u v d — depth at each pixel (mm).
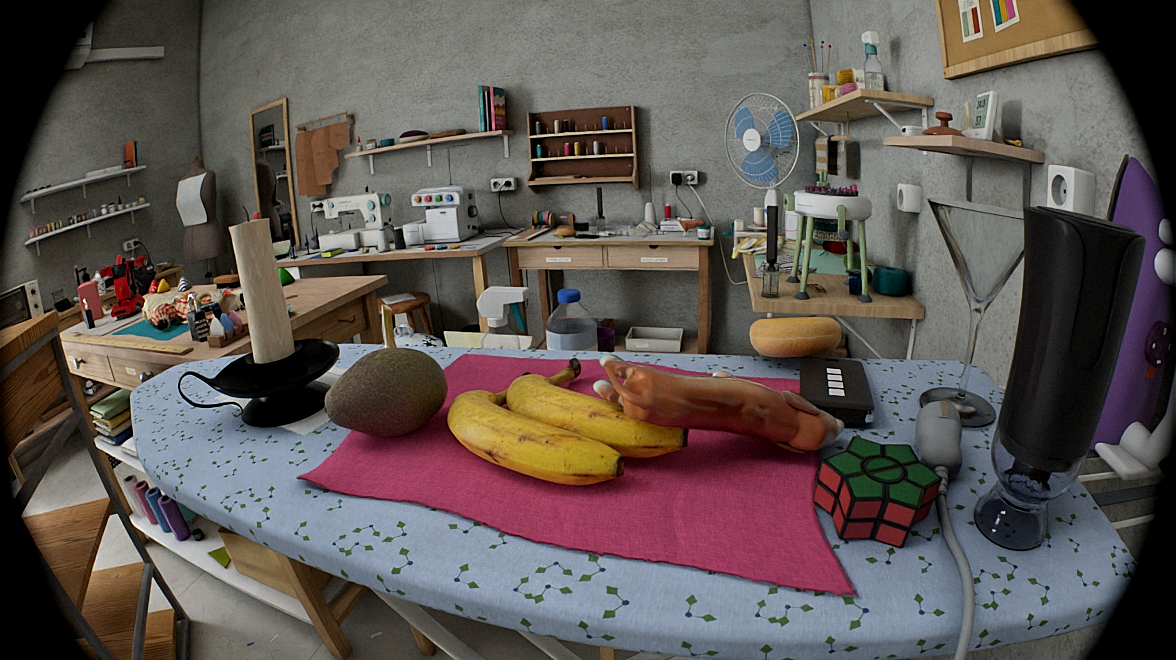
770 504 296
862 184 1529
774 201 2111
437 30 2412
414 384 374
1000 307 670
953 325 868
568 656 574
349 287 1165
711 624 217
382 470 352
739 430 331
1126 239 137
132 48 2102
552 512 306
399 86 2574
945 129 618
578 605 236
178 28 2481
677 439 335
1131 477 233
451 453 374
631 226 2480
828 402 373
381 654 1095
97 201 2196
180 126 2795
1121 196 259
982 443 321
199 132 2996
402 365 374
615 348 2582
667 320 2703
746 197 2388
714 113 2280
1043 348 186
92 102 1951
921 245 1040
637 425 336
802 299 1113
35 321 647
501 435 331
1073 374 171
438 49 2452
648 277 2647
